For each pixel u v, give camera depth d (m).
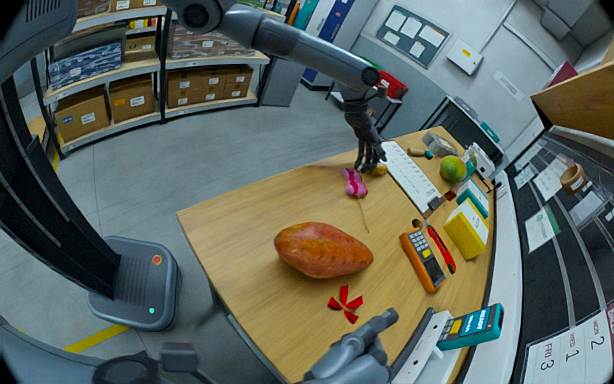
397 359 0.298
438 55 1.917
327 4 2.137
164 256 0.797
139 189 1.146
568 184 0.312
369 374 0.129
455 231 0.580
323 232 0.309
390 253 0.461
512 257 0.456
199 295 0.972
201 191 1.353
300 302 0.322
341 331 0.313
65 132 0.817
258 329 0.271
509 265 0.443
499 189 0.983
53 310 0.429
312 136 2.249
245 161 1.672
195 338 0.823
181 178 1.341
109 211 0.959
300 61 0.345
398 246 0.484
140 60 1.051
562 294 0.197
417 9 1.767
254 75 2.720
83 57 0.615
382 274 0.417
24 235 0.147
